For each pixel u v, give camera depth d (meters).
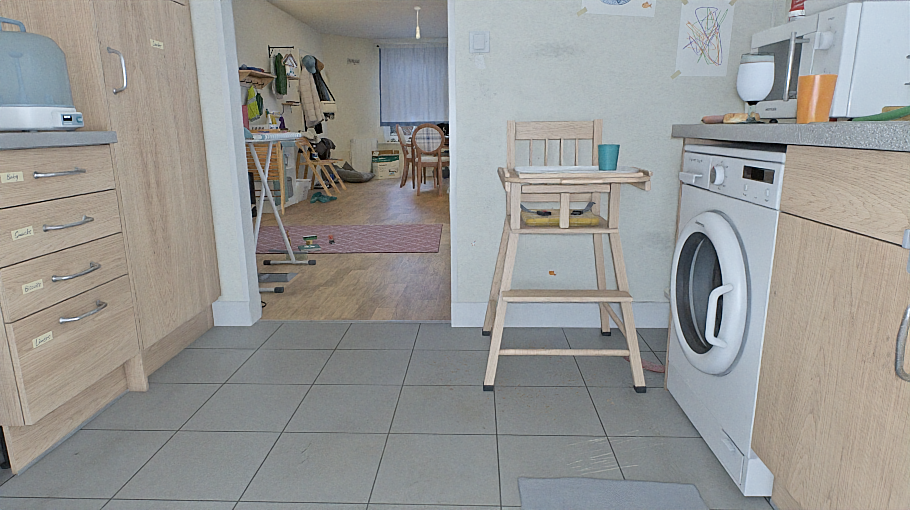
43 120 1.575
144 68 2.019
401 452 1.631
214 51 2.412
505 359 2.267
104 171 1.802
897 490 0.884
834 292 1.040
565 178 1.657
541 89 2.390
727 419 1.487
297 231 5.061
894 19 1.245
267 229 5.178
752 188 1.342
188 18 2.362
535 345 2.407
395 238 4.694
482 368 2.186
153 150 2.074
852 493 0.990
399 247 4.346
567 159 2.451
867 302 0.952
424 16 7.930
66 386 1.634
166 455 1.630
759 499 1.409
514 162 2.249
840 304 1.022
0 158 1.410
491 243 2.551
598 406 1.882
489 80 2.391
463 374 2.135
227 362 2.270
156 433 1.748
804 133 1.068
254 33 6.480
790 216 1.186
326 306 2.962
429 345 2.421
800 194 1.149
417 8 7.260
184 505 1.413
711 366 1.490
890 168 0.898
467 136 2.448
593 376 2.105
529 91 2.394
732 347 1.403
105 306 1.741
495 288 2.425
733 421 1.452
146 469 1.564
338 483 1.493
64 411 1.715
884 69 1.269
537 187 1.948
